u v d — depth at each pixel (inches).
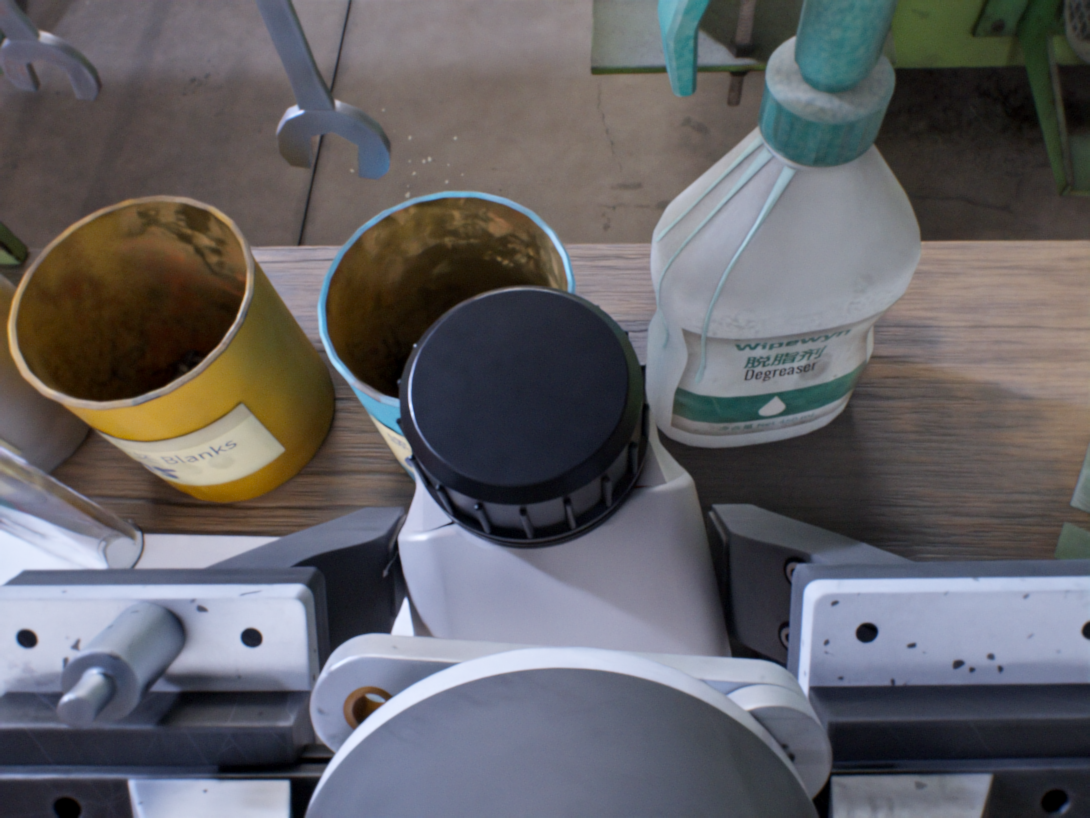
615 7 37.59
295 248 18.04
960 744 4.11
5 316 14.21
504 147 59.83
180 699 4.32
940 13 52.06
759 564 6.27
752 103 59.82
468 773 2.66
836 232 10.37
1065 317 15.99
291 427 14.74
